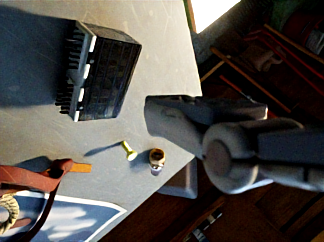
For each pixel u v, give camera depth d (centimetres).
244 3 178.4
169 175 60.4
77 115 22.1
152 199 172.7
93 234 52.7
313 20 175.2
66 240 47.6
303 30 177.8
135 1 22.1
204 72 194.5
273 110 176.8
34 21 17.8
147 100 6.8
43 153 27.8
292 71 188.5
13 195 27.7
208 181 166.4
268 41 190.7
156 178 56.1
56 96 23.7
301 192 144.3
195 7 43.8
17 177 18.8
